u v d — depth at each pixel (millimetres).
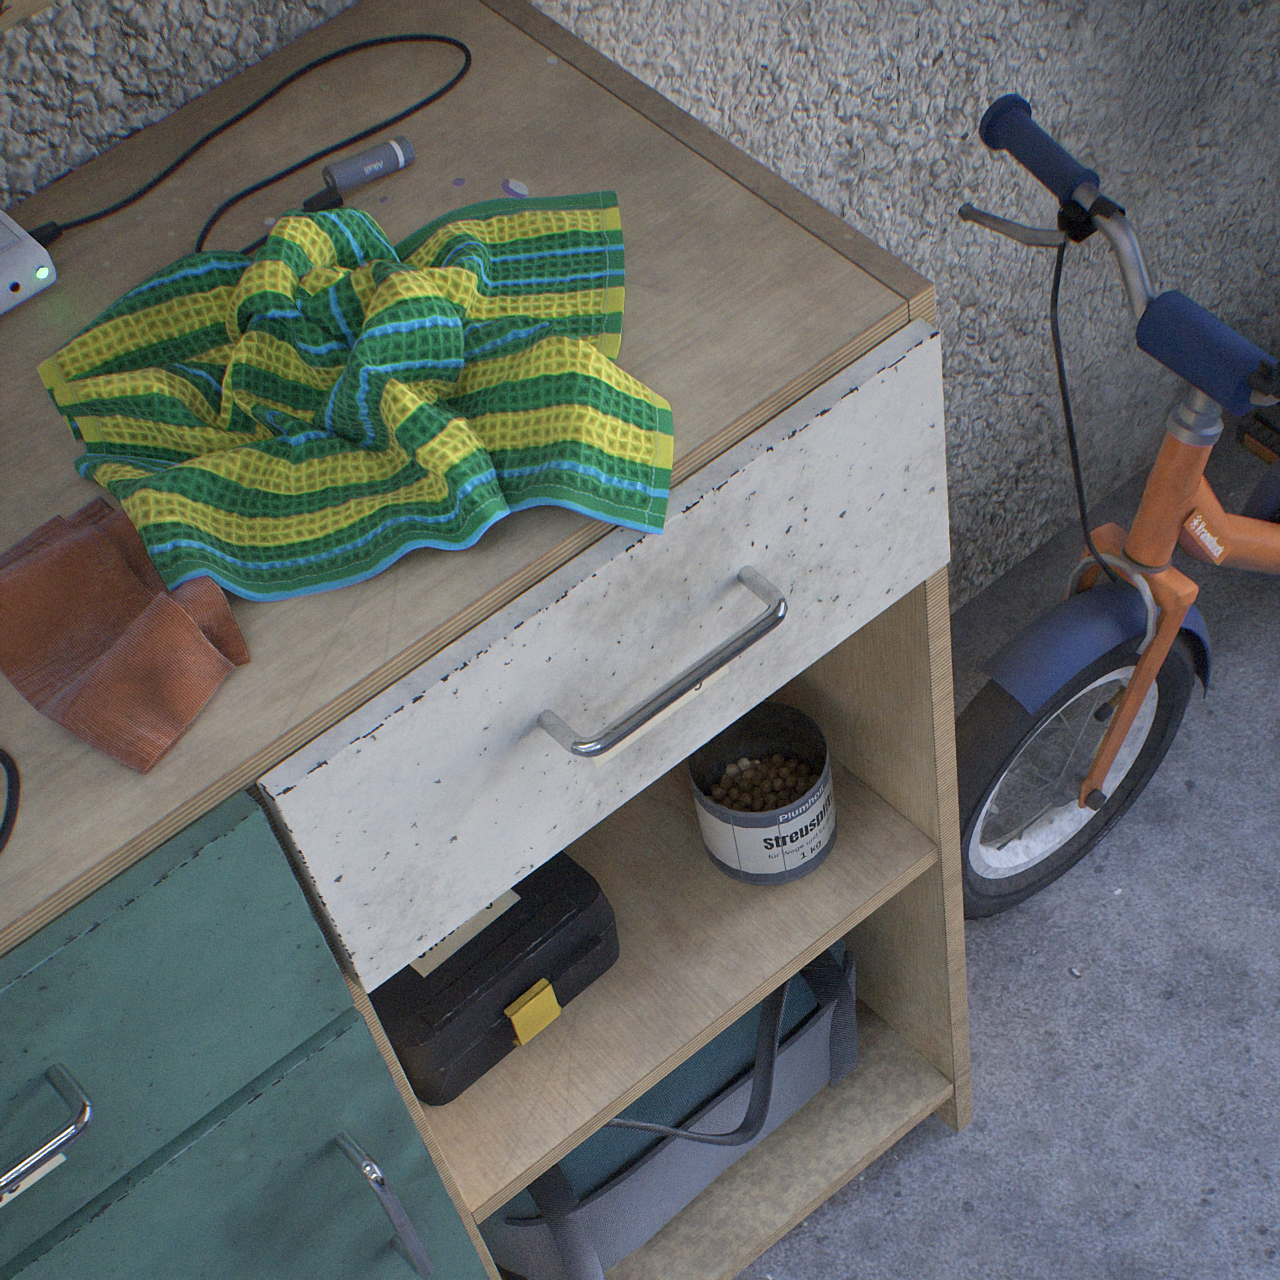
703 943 1542
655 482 1109
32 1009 1025
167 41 1261
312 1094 1210
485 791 1149
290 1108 1205
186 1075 1131
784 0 1552
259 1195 1237
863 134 1693
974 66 1730
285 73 1295
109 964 1041
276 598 1090
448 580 1089
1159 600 1782
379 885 1139
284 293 1122
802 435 1140
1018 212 1878
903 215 1783
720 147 1231
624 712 1187
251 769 1049
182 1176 1178
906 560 1277
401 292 1094
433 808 1129
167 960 1066
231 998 1117
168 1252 1213
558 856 1497
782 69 1592
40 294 1217
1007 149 1698
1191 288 2132
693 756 1532
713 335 1158
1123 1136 1907
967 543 2149
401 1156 1309
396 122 1262
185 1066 1126
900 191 1763
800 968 1544
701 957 1536
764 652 1239
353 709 1070
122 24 1237
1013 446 2097
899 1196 1897
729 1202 1810
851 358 1157
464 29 1301
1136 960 1993
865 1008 1890
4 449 1160
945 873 1596
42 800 1042
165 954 1063
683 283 1179
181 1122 1153
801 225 1195
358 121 1268
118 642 1053
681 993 1523
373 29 1308
